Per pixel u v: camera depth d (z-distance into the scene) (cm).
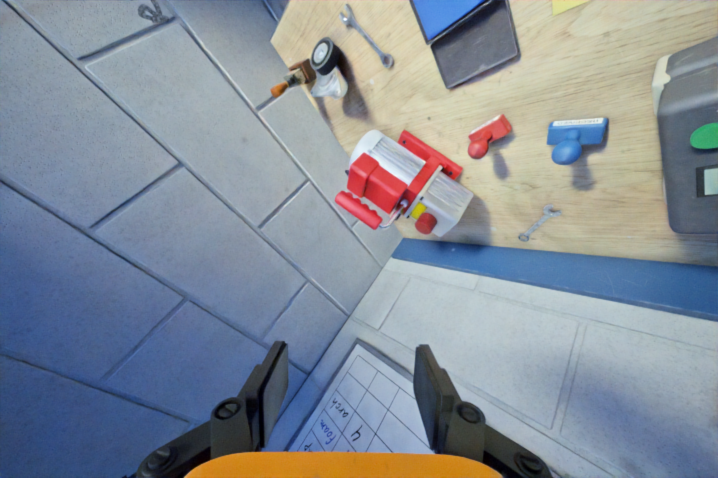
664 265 40.6
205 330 54.7
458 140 47.1
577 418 35.8
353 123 60.8
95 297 43.9
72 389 42.8
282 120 62.1
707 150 21.4
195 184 51.8
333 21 44.3
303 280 68.5
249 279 59.7
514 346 46.8
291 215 65.1
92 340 44.0
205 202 53.1
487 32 32.5
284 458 7.1
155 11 46.3
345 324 77.9
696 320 35.8
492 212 55.5
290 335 67.2
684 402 31.5
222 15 52.8
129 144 45.3
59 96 39.9
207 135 52.5
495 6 30.2
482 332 52.0
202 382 55.0
